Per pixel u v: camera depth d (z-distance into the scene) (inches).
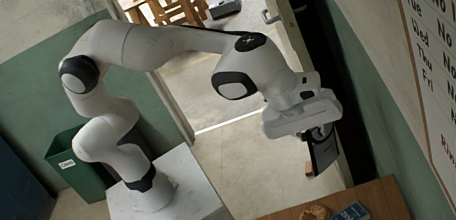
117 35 38.25
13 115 116.07
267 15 172.82
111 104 49.90
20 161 117.19
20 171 115.74
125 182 56.11
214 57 161.75
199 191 57.23
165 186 58.21
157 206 57.44
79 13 99.21
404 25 17.68
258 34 35.55
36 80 109.60
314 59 105.93
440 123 17.04
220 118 126.39
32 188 118.20
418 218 38.00
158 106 114.03
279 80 36.21
